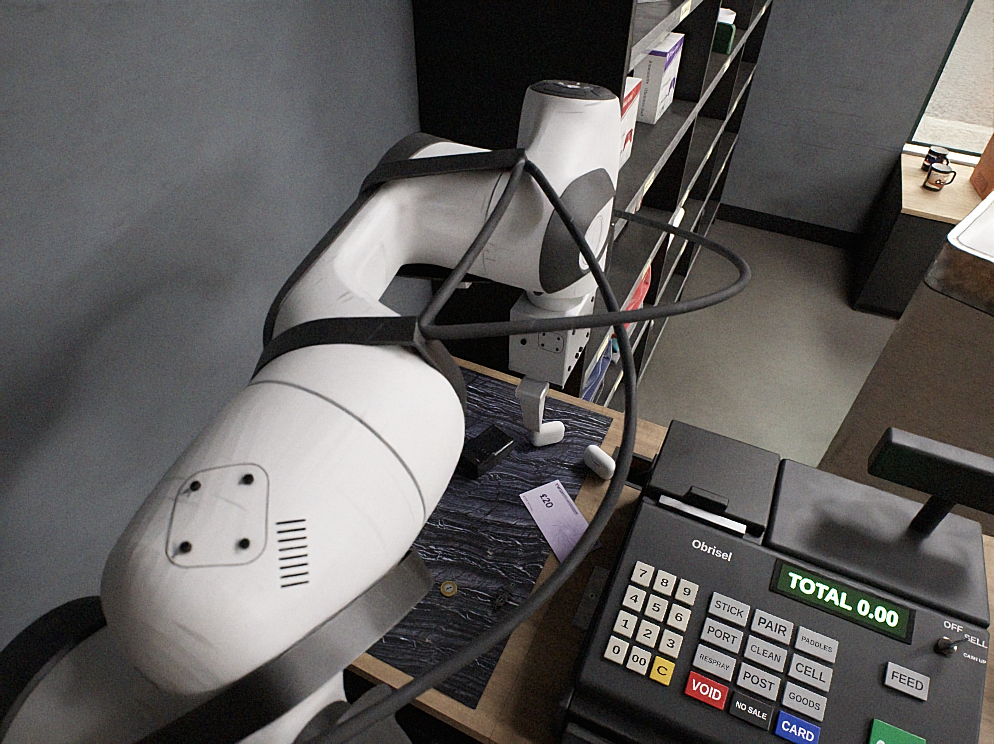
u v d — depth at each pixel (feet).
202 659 0.707
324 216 3.068
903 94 9.158
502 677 2.661
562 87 1.549
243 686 0.721
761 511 2.486
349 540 0.811
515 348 2.078
